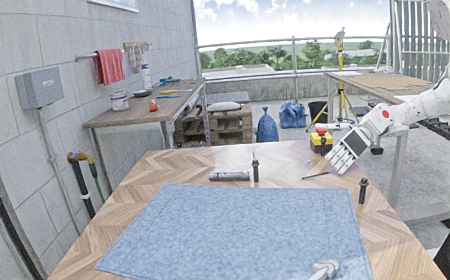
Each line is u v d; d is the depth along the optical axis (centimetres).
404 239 47.7
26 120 86.7
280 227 57.8
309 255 48.5
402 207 159.7
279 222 59.6
